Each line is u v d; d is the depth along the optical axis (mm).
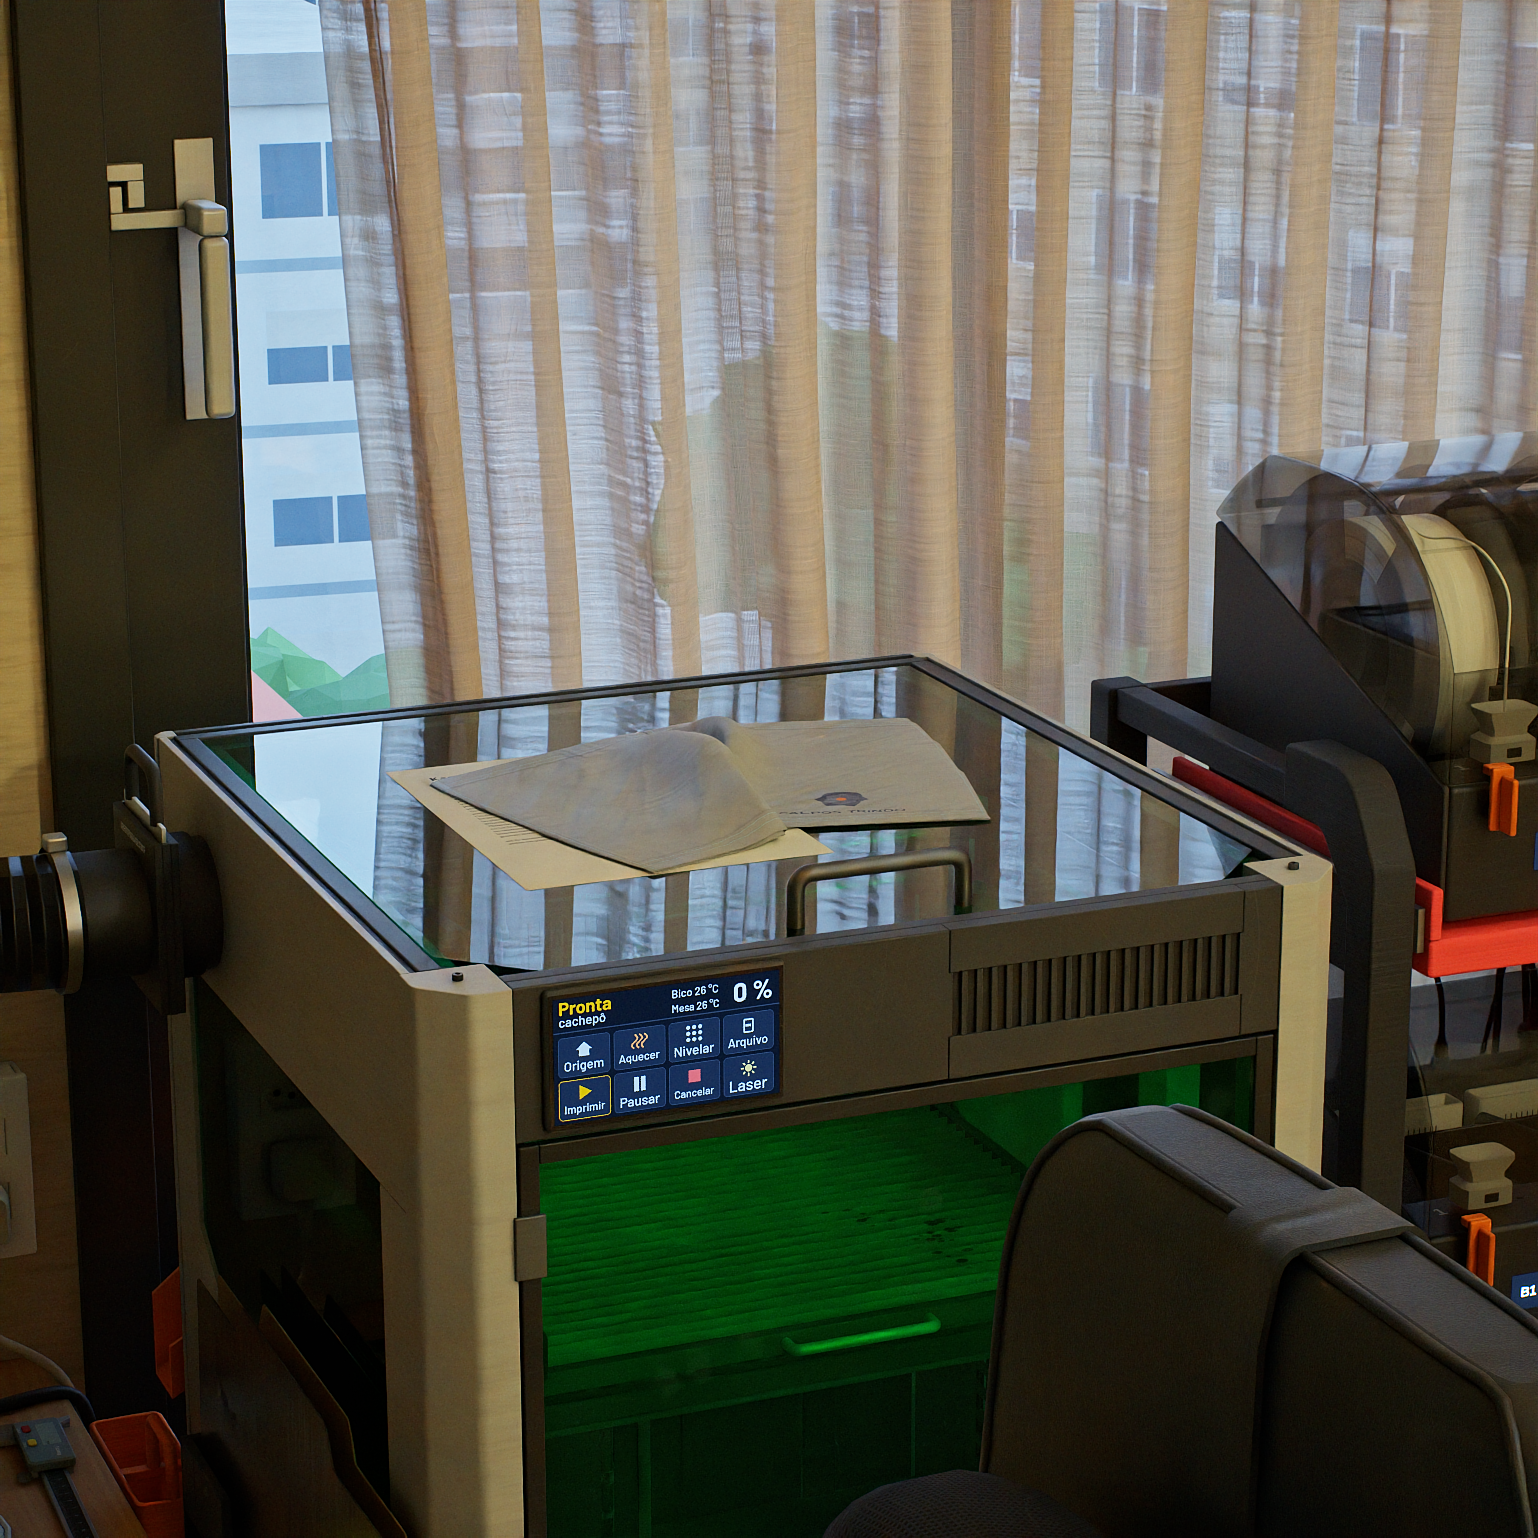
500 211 2308
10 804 2372
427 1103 1821
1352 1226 1299
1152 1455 1370
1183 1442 1348
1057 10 2393
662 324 2354
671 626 2412
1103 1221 1388
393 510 2387
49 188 2276
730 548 2492
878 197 2406
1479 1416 1184
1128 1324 1377
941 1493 1368
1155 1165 1368
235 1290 2341
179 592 2403
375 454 2377
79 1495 2275
